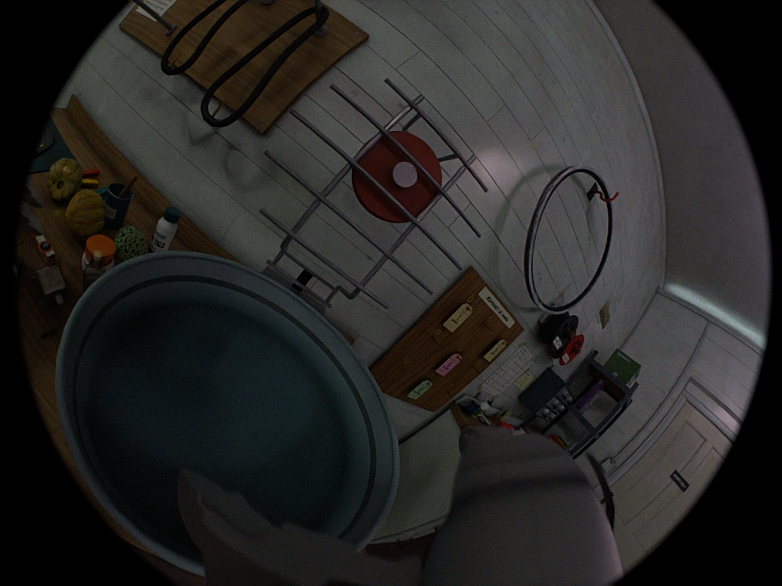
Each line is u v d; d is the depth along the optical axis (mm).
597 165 673
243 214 500
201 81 322
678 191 718
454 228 641
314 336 459
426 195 363
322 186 524
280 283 428
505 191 632
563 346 863
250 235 524
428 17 386
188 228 447
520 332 854
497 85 500
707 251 659
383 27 386
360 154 307
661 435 699
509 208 656
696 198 593
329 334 457
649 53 309
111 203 228
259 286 405
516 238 702
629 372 935
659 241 1059
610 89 547
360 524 162
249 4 256
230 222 498
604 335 1189
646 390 1023
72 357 62
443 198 602
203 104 303
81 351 81
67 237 138
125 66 194
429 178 341
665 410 784
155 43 203
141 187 363
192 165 415
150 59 230
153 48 209
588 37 432
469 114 524
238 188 474
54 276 91
